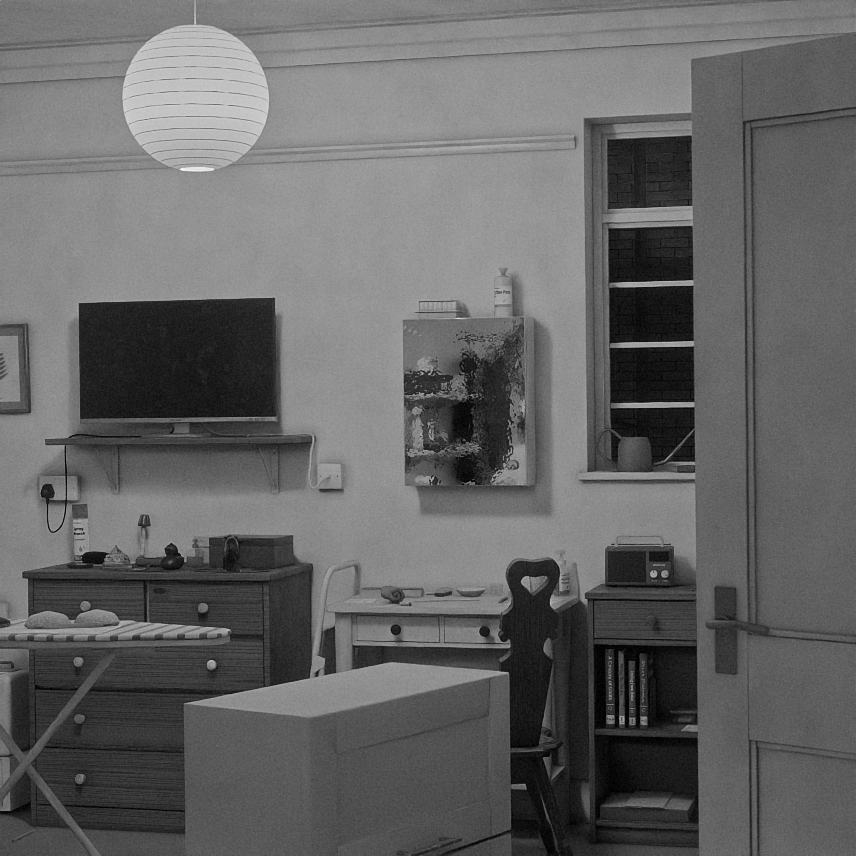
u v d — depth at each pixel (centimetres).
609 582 620.5
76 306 681.7
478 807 442.1
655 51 627.7
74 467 682.9
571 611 638.0
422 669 459.7
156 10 621.8
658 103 627.8
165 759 627.8
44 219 684.2
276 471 662.6
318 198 658.0
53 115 682.7
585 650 637.1
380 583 654.7
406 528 652.1
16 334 685.8
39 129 684.1
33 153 684.9
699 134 330.6
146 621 635.1
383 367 653.2
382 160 652.0
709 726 331.5
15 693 663.1
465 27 639.6
